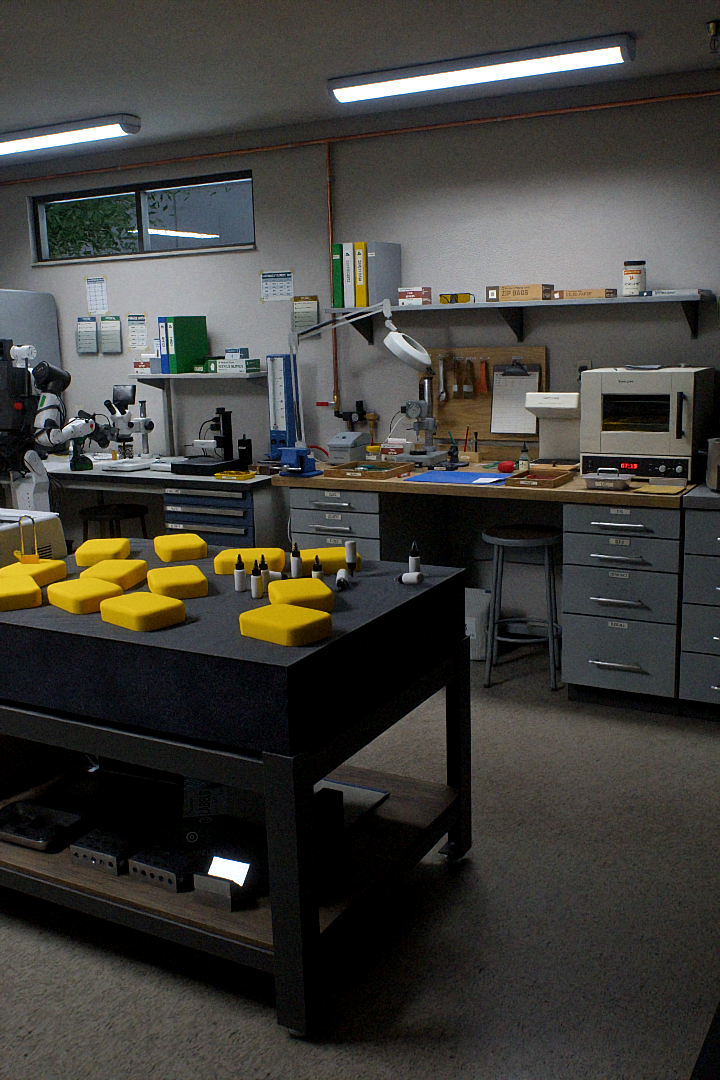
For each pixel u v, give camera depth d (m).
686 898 2.815
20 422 4.873
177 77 4.067
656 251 4.413
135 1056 2.263
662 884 2.889
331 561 2.875
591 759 3.728
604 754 3.767
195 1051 2.274
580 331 4.637
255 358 5.492
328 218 5.077
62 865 2.656
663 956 2.562
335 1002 2.428
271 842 2.214
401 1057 2.237
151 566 3.042
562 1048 2.248
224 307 5.523
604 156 4.438
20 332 5.811
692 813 3.297
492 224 4.734
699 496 3.779
